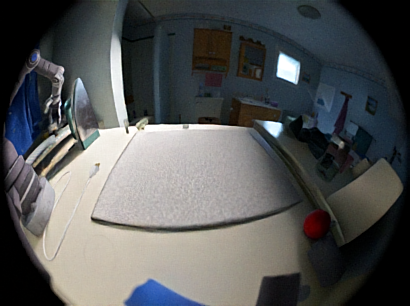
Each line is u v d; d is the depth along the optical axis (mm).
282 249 123
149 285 60
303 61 1409
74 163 228
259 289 69
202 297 73
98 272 60
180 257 120
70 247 62
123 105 604
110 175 216
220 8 782
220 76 1708
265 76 1766
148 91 1814
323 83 1536
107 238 114
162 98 1551
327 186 207
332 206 146
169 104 1925
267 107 1636
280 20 693
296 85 1806
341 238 89
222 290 82
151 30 1077
